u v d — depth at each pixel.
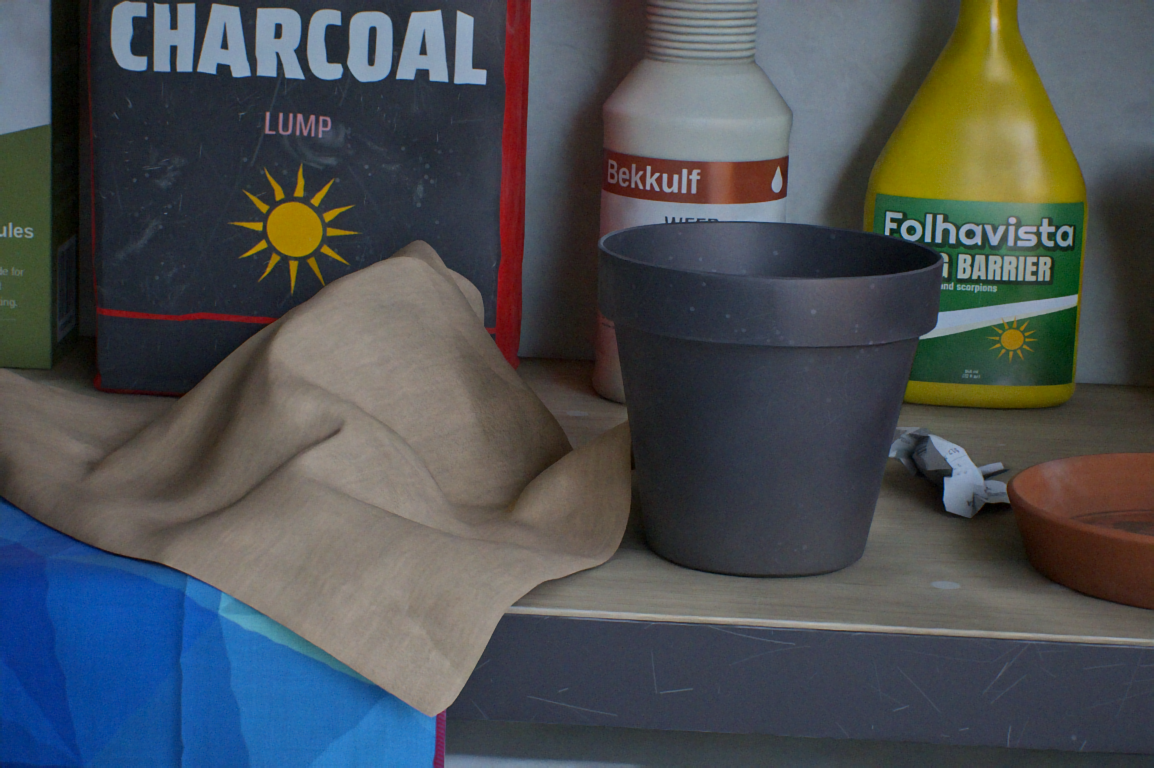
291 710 1.034
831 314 1.036
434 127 1.305
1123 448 1.313
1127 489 1.169
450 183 1.311
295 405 1.116
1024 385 1.379
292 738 1.037
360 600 1.026
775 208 1.350
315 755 1.038
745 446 1.058
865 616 1.036
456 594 1.024
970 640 1.022
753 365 1.045
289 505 1.052
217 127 1.309
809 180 1.450
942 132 1.363
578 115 1.450
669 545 1.091
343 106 1.303
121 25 1.305
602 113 1.449
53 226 1.381
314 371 1.144
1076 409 1.391
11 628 1.035
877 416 1.072
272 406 1.119
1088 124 1.437
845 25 1.433
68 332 1.429
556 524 1.132
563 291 1.469
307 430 1.112
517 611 1.032
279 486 1.062
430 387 1.163
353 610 1.025
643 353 1.070
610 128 1.351
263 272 1.323
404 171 1.310
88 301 1.483
